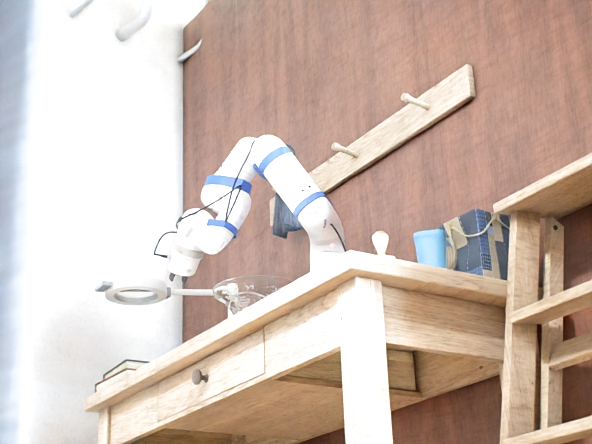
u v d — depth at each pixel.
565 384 2.128
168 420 2.529
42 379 3.215
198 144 3.790
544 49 2.351
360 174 2.881
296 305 2.108
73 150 3.555
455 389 2.404
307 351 2.069
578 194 2.087
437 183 2.590
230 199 2.474
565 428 1.782
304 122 3.184
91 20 3.784
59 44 3.652
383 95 2.854
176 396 2.515
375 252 2.759
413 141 2.703
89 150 3.601
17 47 0.474
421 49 2.744
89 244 3.483
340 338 1.964
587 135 2.196
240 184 2.564
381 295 1.975
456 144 2.555
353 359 1.917
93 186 3.567
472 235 2.158
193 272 2.619
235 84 3.623
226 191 2.557
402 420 2.545
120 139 3.709
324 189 2.987
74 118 3.599
